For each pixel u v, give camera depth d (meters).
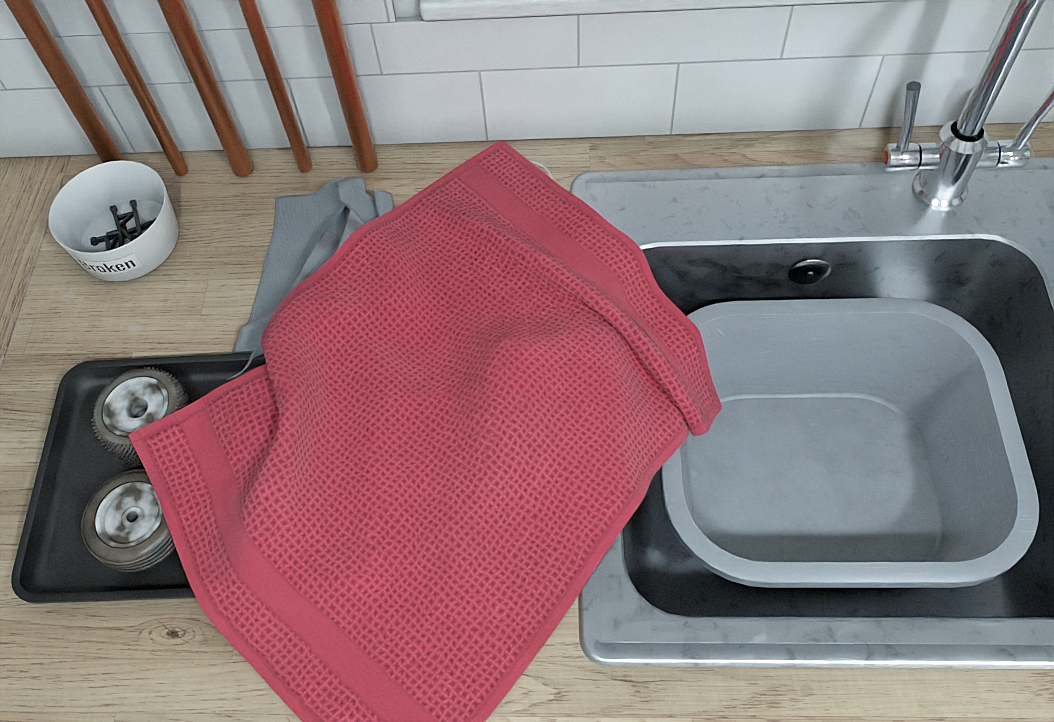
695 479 1.021
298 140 1.016
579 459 0.851
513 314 0.940
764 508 1.000
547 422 0.856
